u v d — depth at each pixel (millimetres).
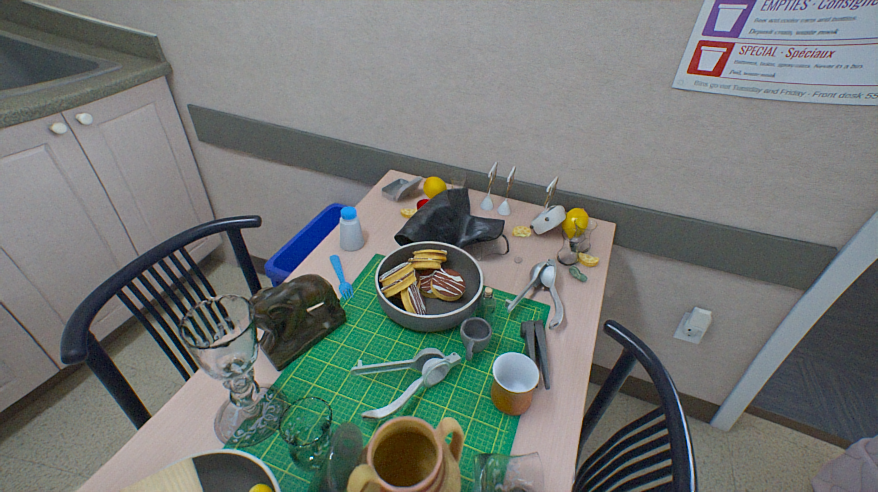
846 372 1891
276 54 1469
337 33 1353
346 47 1367
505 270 1179
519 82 1240
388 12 1264
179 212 1870
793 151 1114
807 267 1240
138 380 1751
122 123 1579
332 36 1364
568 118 1248
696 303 1432
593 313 1079
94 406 1679
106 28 1636
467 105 1330
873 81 1008
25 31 1727
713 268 1330
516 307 1080
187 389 905
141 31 1611
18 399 1554
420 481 749
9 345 1482
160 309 2006
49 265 1498
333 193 1723
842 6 961
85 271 1595
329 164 1628
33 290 1482
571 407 896
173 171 1798
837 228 1180
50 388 1730
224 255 2210
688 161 1203
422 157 1487
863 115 1044
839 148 1086
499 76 1250
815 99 1045
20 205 1397
